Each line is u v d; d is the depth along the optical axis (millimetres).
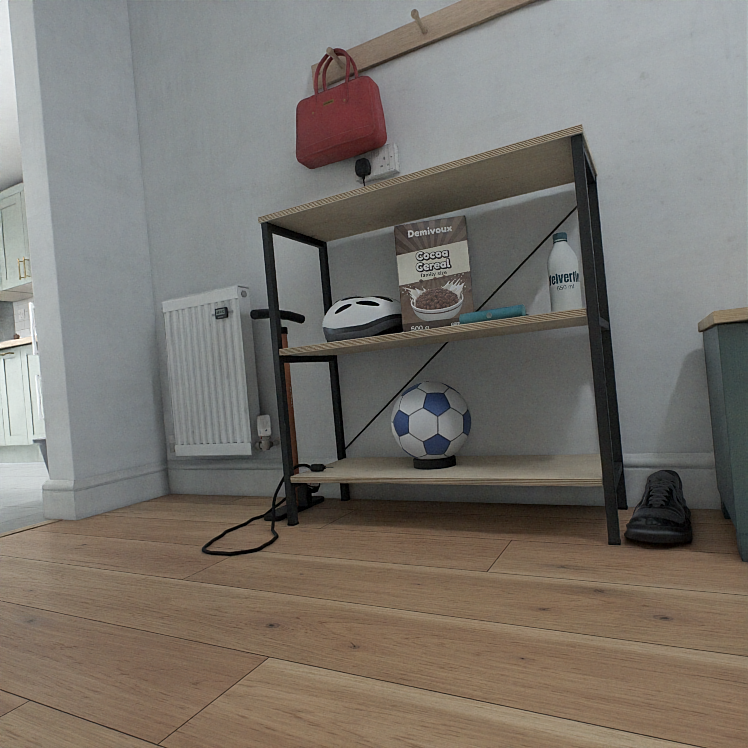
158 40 2142
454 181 1324
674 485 1190
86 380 1925
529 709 605
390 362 1709
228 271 2014
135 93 2216
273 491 1929
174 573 1186
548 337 1477
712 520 1213
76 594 1110
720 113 1272
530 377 1504
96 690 729
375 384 1737
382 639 798
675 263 1328
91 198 2003
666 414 1349
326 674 716
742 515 953
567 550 1105
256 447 1873
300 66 1828
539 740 553
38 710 693
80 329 1921
